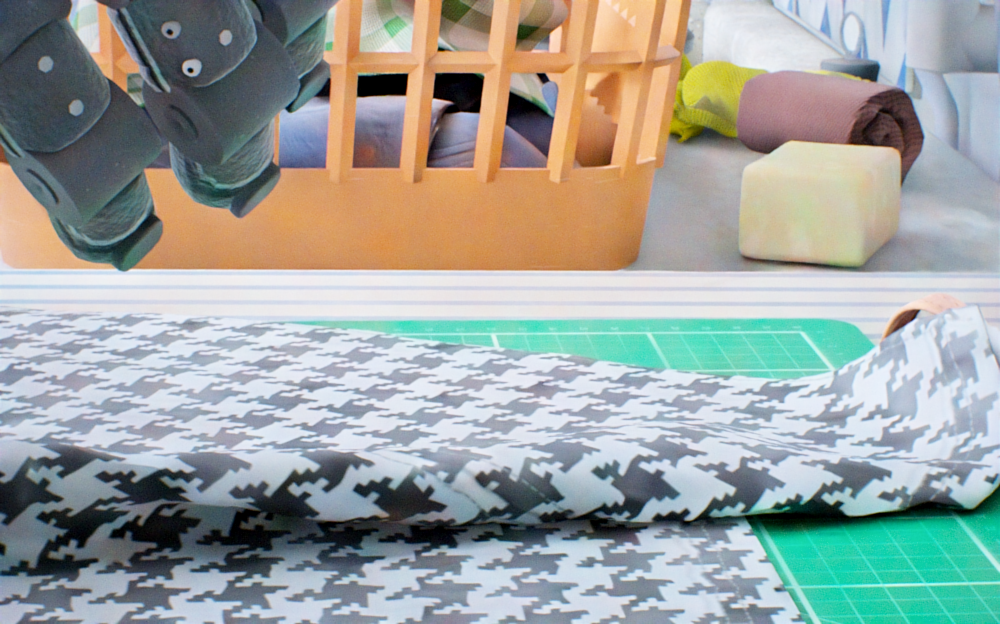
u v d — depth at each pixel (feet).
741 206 3.535
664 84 3.433
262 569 1.854
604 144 3.983
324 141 3.477
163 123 1.172
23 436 2.197
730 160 4.438
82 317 2.655
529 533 1.948
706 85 4.590
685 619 1.759
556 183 3.357
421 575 1.846
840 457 2.049
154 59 1.131
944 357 2.222
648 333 2.647
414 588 1.817
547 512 1.938
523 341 2.604
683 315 2.776
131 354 2.497
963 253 3.647
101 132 1.116
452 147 3.484
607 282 2.941
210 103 1.138
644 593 1.812
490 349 2.540
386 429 2.238
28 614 1.748
